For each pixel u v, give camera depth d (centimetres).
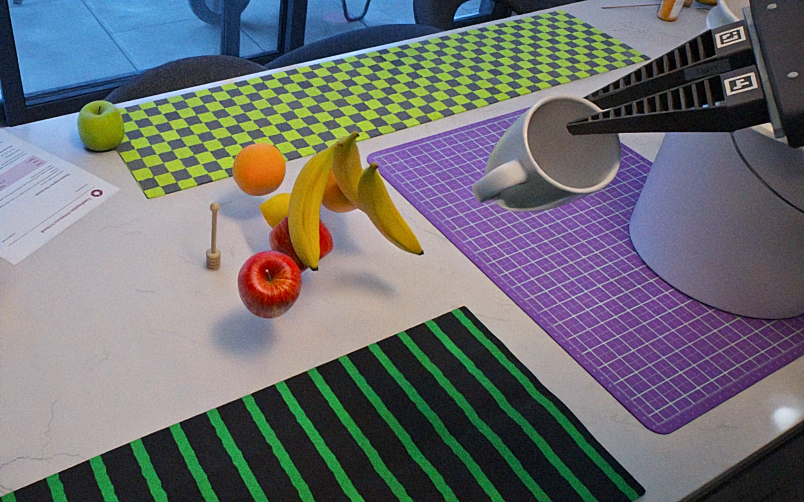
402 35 184.5
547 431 83.3
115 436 80.6
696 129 53.7
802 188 85.7
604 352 93.2
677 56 57.7
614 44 161.7
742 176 89.3
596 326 96.6
